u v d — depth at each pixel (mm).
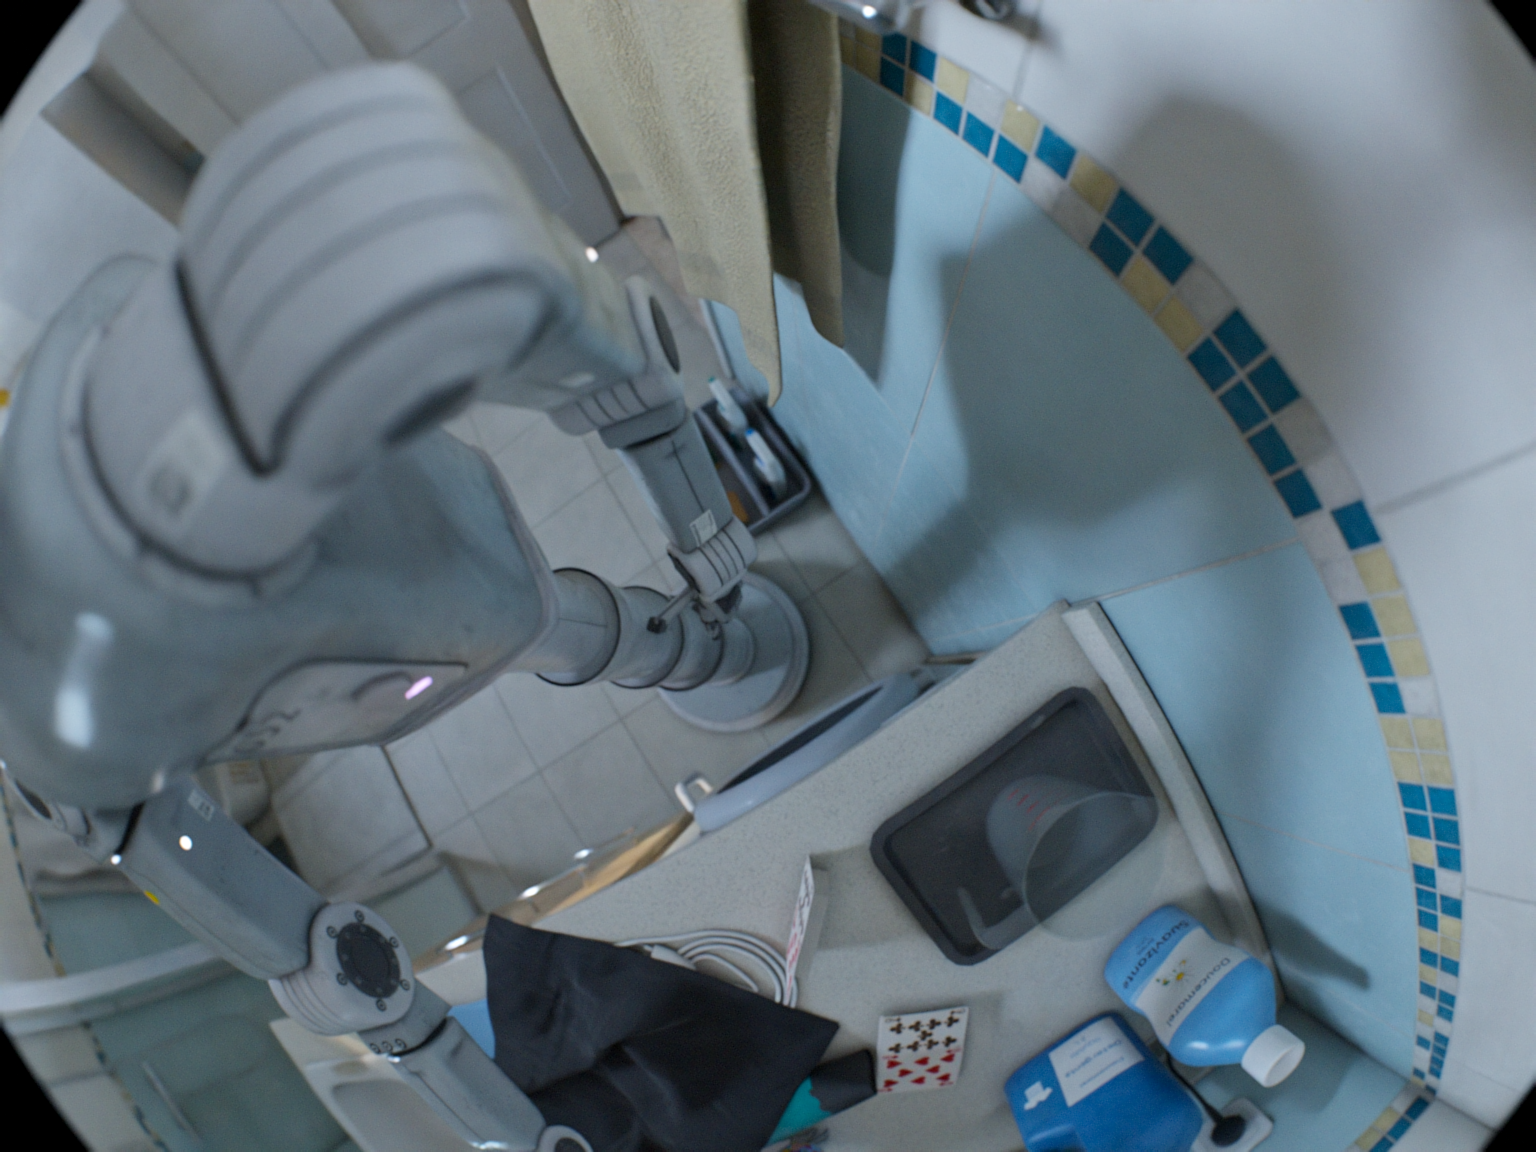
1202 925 371
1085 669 491
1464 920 94
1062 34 138
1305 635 218
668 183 455
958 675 518
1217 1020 252
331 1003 170
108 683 62
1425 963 123
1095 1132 263
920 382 523
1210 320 186
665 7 195
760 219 327
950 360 441
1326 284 118
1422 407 101
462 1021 459
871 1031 445
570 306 139
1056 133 189
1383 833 179
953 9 169
